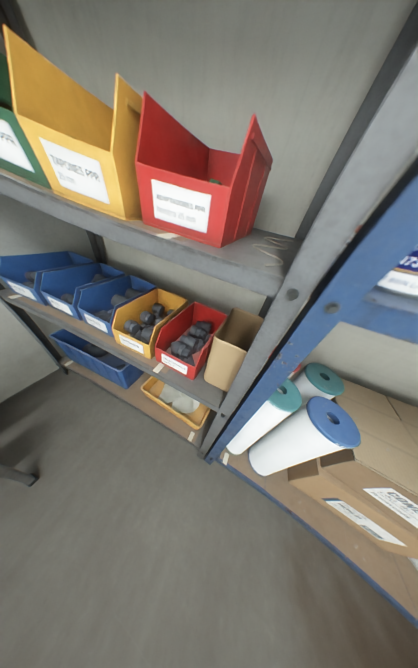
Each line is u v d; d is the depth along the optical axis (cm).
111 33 49.6
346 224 14.7
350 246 16.8
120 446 78.7
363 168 13.0
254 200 32.3
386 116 12.0
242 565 62.5
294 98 40.9
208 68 44.3
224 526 66.9
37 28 56.5
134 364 52.4
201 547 63.0
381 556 63.8
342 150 39.7
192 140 31.3
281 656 56.1
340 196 14.0
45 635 53.1
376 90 35.9
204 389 48.1
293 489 69.3
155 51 47.1
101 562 59.0
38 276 58.6
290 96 41.0
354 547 63.2
